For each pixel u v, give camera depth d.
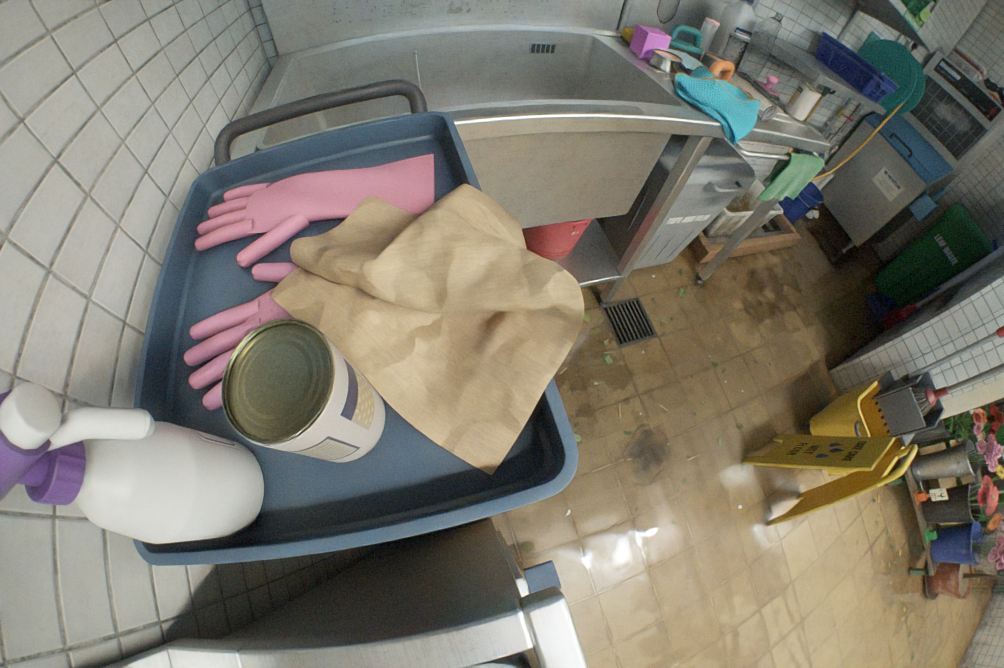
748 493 1.025
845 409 0.890
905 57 0.634
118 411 0.096
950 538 0.638
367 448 0.234
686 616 0.829
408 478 0.239
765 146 1.470
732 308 1.397
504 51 0.775
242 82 0.507
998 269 0.533
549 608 0.201
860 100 0.722
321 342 0.170
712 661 0.744
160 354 0.240
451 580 0.378
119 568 0.144
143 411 0.110
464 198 0.290
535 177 0.684
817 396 1.222
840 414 0.908
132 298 0.242
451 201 0.276
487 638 0.188
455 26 0.716
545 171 0.675
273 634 0.233
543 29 0.745
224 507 0.168
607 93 0.814
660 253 1.303
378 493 0.232
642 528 0.970
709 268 1.342
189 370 0.256
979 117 0.616
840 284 1.586
